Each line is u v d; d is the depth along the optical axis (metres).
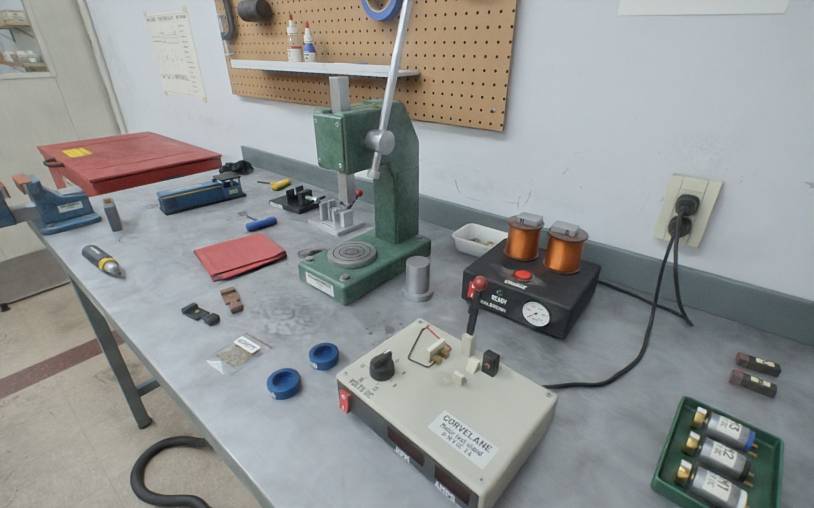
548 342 0.627
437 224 1.030
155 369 0.585
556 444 0.467
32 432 1.514
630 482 0.426
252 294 0.748
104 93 2.335
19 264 2.242
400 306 0.714
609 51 0.668
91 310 1.270
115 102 2.319
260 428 0.487
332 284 0.710
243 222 1.052
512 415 0.434
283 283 0.783
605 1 0.647
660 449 0.461
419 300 0.723
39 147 1.680
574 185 0.785
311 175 1.312
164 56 1.732
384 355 0.479
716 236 0.663
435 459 0.393
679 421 0.491
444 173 0.981
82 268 0.836
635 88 0.663
